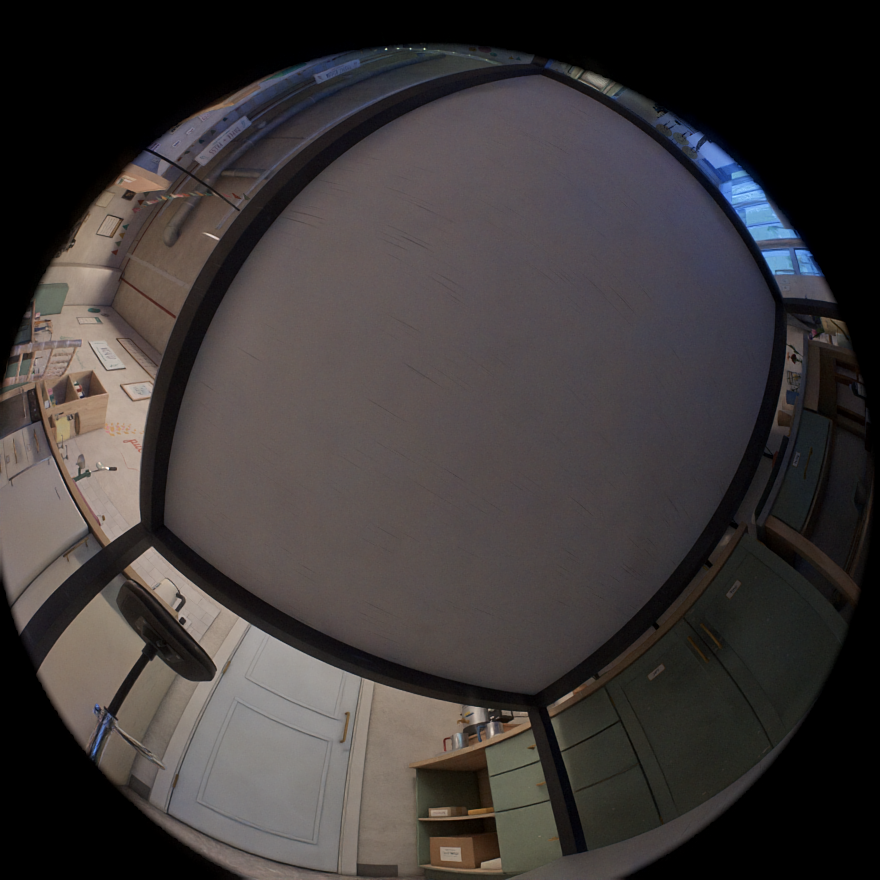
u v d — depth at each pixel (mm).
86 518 425
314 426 377
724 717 190
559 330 338
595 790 325
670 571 518
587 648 593
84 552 368
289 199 228
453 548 453
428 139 196
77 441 762
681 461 414
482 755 866
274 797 441
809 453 223
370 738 1070
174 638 340
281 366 343
